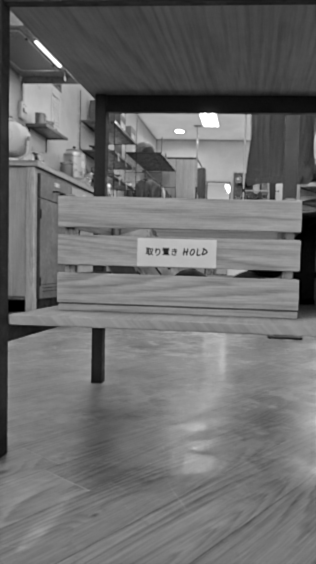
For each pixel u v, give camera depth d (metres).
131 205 0.805
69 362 1.466
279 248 0.791
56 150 4.415
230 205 0.793
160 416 0.966
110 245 0.811
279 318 0.795
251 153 2.911
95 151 1.188
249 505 0.614
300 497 0.640
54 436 0.837
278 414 1.004
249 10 0.779
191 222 0.799
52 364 1.430
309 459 0.769
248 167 3.092
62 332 2.096
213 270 8.668
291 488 0.665
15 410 0.977
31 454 0.755
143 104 1.180
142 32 0.864
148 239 0.806
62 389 1.150
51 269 2.960
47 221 2.881
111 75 1.064
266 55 0.941
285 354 1.719
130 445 0.806
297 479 0.694
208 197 8.606
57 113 4.402
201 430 0.891
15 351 1.619
